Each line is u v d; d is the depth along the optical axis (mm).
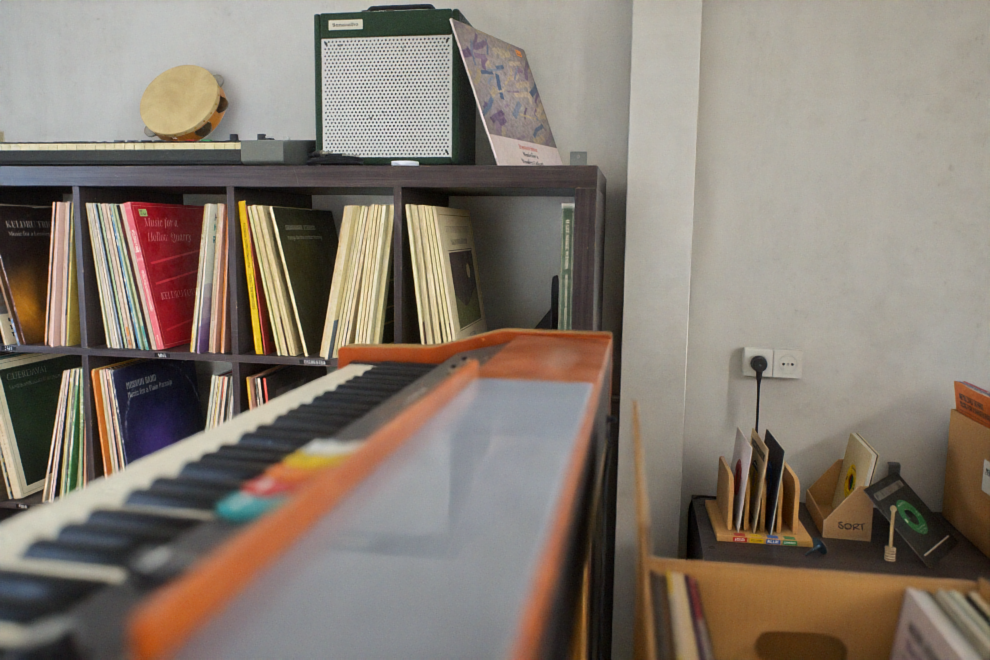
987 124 1699
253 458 651
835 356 1814
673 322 1764
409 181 1515
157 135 1937
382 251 1553
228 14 1976
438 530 397
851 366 1810
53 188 1781
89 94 2071
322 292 1748
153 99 1942
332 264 1835
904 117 1727
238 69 1989
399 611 313
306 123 1974
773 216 1801
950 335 1764
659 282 1758
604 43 1821
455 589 333
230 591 301
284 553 367
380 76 1629
